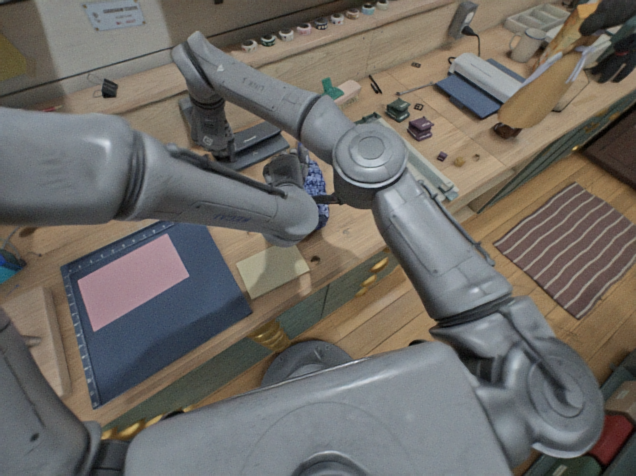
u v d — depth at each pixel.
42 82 0.597
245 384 1.301
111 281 0.603
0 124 0.125
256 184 0.285
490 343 0.236
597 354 1.396
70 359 0.537
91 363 0.523
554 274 1.596
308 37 0.775
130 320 0.564
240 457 0.171
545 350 0.229
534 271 1.598
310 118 0.347
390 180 0.305
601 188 1.924
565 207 1.828
